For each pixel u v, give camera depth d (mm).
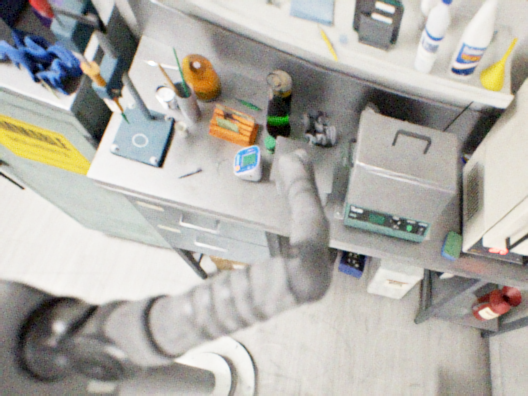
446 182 835
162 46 1117
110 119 1062
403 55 845
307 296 435
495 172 947
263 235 1087
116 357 445
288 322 1776
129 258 1731
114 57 854
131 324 429
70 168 1183
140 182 958
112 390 603
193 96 1001
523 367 1660
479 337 1966
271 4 807
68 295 486
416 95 1145
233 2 784
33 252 1664
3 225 1681
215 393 1471
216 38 1064
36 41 924
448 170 849
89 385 545
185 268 1766
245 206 998
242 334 1710
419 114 1172
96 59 994
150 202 1016
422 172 832
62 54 939
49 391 475
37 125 1015
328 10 832
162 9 1033
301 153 651
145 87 1058
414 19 890
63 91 924
